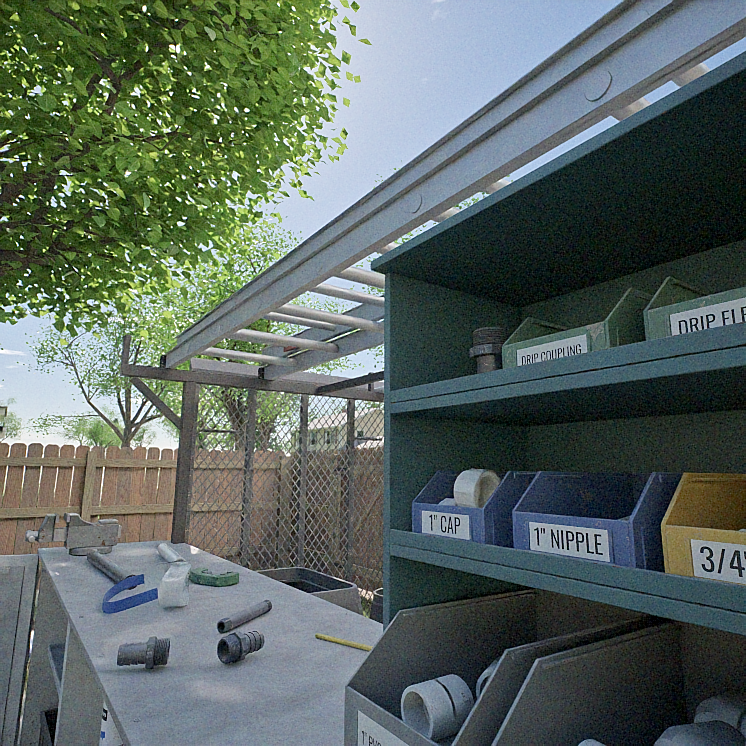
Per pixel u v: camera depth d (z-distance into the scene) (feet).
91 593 3.743
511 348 1.543
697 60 1.606
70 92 24.508
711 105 1.071
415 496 1.879
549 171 1.320
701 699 1.577
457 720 1.424
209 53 13.779
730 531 1.025
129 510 19.271
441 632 1.795
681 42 1.631
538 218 1.546
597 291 2.064
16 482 17.593
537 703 1.259
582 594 1.190
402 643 1.702
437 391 1.670
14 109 12.126
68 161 11.079
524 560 1.328
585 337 1.341
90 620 3.078
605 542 1.230
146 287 22.079
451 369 2.072
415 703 1.501
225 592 3.801
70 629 3.541
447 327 2.094
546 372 1.337
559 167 1.296
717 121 1.119
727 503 1.301
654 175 1.320
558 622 1.981
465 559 1.494
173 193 16.079
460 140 2.577
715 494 1.273
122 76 15.173
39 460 17.936
